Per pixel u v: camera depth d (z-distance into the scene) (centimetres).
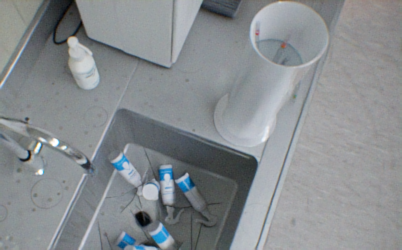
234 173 115.8
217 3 107.1
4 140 74.1
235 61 103.5
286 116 99.2
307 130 195.0
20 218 91.0
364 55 207.3
